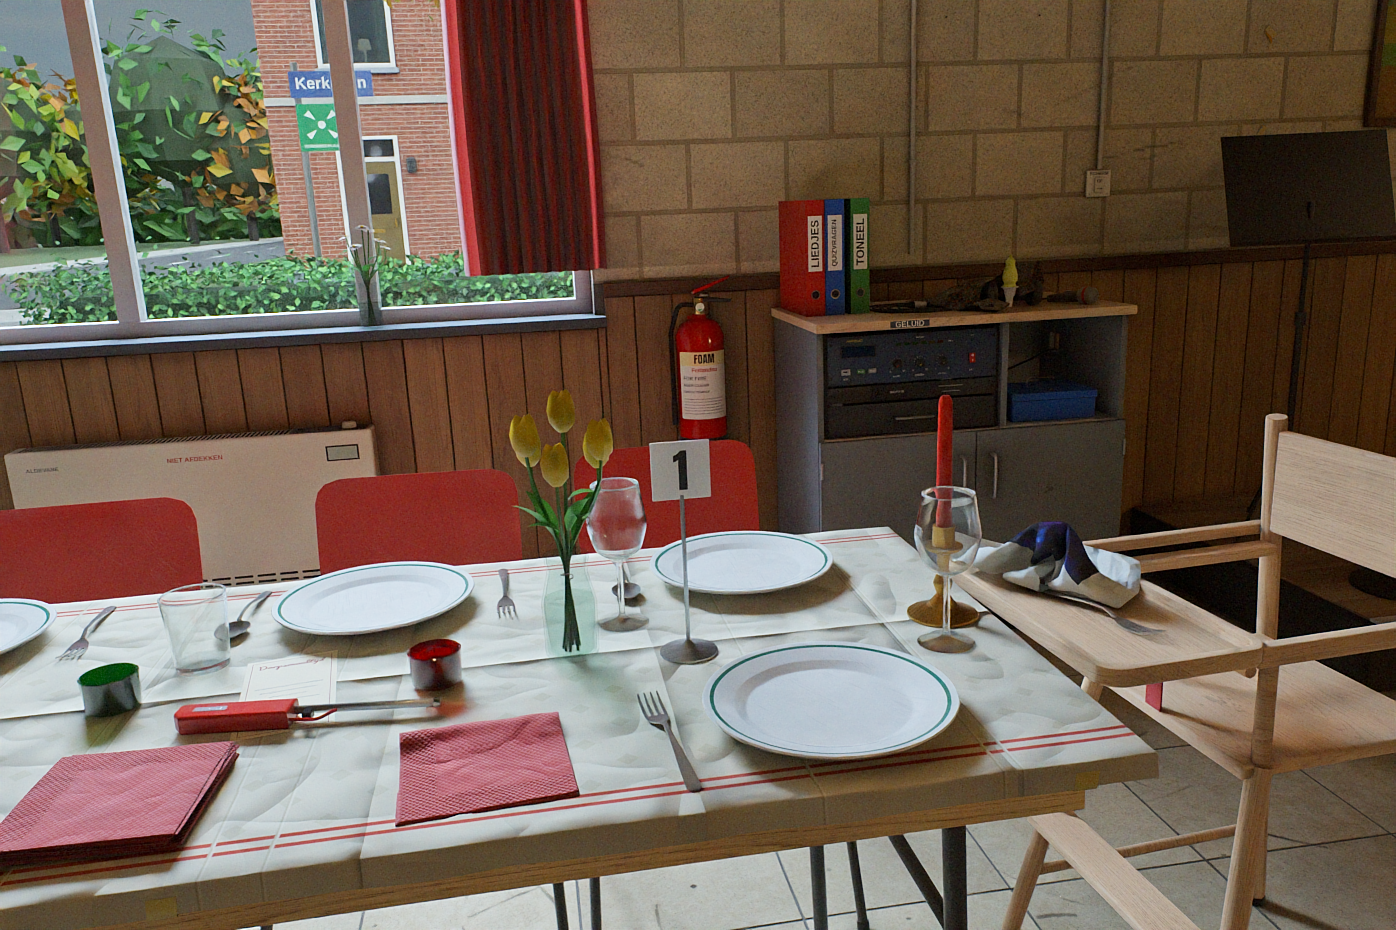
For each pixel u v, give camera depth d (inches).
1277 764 52.33
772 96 123.51
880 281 130.12
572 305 128.91
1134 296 136.86
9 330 118.89
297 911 37.15
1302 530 62.32
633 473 83.73
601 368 127.05
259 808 38.97
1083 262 134.13
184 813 37.51
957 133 128.35
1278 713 56.92
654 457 48.38
